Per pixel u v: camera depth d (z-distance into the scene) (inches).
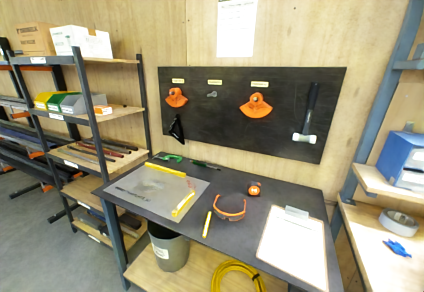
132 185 41.15
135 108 53.95
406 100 28.13
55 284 53.83
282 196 38.33
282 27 33.96
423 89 26.94
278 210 34.19
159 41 46.37
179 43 44.14
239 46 38.35
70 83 69.23
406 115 28.70
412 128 28.90
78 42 39.69
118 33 51.28
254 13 35.16
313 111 35.62
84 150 57.31
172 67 46.33
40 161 87.75
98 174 46.88
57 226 73.48
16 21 71.15
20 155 90.05
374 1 27.87
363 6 28.55
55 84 68.40
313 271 23.77
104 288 52.84
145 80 52.59
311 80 34.06
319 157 37.94
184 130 51.35
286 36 34.15
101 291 52.14
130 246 59.41
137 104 57.18
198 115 47.68
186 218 32.35
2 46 77.33
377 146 31.61
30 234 69.95
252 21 35.76
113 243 45.25
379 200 34.23
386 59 29.36
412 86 27.35
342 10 29.71
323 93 33.90
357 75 31.53
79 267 58.37
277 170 43.88
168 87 48.92
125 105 55.43
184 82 46.25
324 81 33.22
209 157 51.61
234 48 38.93
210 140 48.62
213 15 38.60
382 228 29.81
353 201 35.60
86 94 38.44
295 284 22.43
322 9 30.72
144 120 56.39
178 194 38.41
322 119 35.39
